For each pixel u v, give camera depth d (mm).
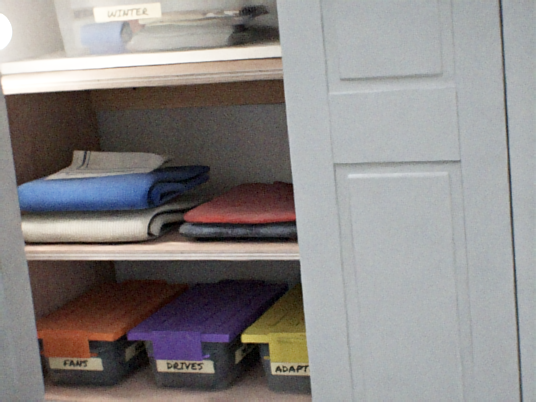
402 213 1669
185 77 1977
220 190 2516
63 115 2417
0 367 1871
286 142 2445
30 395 1933
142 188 2089
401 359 1717
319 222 1711
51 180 2176
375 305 1712
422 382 1714
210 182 2519
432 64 1611
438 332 1690
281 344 2063
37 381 1948
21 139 2270
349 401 1756
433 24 1599
